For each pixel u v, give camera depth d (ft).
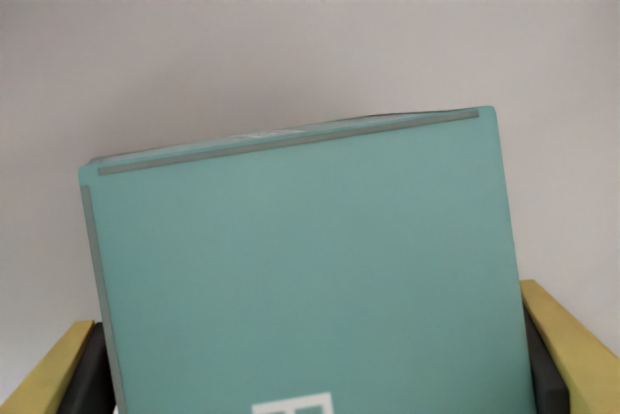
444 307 0.400
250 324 0.393
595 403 0.359
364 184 0.395
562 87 0.603
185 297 0.390
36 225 0.578
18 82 0.575
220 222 0.390
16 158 0.576
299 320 0.395
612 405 0.357
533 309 0.452
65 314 0.581
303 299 0.394
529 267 0.605
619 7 0.605
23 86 0.575
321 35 0.589
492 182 0.400
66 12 0.576
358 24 0.591
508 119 0.601
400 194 0.396
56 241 0.579
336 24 0.590
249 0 0.585
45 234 0.579
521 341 0.403
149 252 0.388
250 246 0.392
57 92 0.577
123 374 0.389
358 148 0.394
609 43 0.605
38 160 0.577
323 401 0.397
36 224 0.578
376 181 0.395
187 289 0.390
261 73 0.587
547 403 0.389
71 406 0.411
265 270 0.393
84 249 0.581
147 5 0.580
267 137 0.418
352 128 0.394
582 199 0.607
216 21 0.584
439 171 0.398
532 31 0.601
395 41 0.594
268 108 0.588
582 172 0.606
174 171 0.388
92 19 0.577
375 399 0.399
